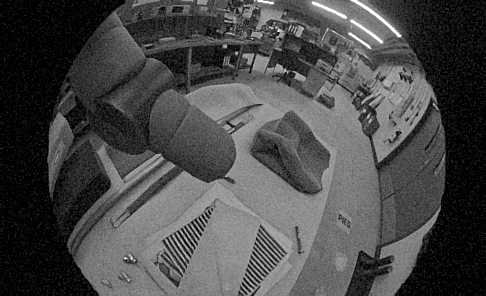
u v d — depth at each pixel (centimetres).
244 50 236.3
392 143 192.7
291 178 46.8
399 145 166.5
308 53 275.6
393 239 93.0
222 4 158.4
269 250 27.2
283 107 238.7
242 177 44.4
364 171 198.3
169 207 32.9
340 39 468.0
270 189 44.4
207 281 20.3
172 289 20.5
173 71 185.9
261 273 24.6
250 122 62.7
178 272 22.2
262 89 263.5
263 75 322.8
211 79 238.6
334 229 120.6
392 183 159.1
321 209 44.6
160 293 19.5
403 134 162.8
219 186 39.9
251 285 22.0
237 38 209.7
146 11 81.4
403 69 167.3
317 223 40.9
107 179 28.1
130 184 30.9
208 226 27.0
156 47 102.2
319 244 108.0
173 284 21.4
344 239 115.5
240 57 237.8
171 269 23.4
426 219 49.8
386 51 242.0
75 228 16.6
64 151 14.6
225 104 61.6
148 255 23.4
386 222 130.0
